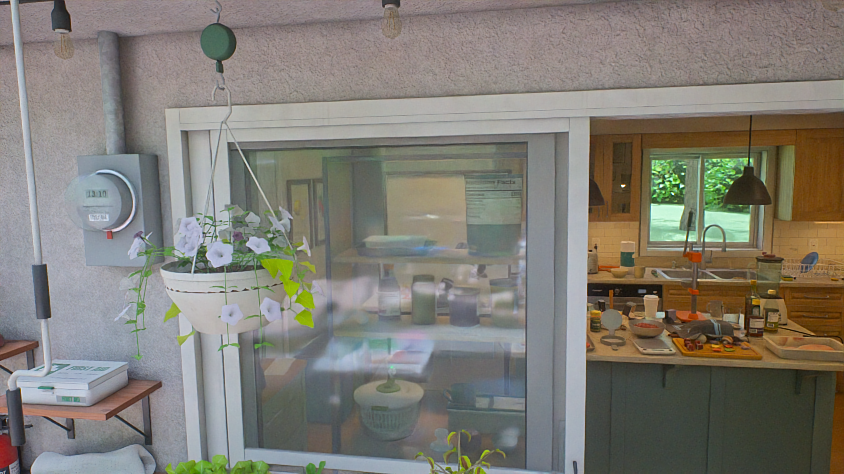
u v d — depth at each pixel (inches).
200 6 52.75
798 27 51.26
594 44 54.61
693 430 118.62
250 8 53.68
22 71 46.25
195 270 53.94
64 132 66.47
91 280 68.08
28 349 69.01
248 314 48.21
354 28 58.75
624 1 53.60
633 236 205.52
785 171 188.07
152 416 68.66
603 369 120.64
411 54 57.96
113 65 61.77
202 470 60.53
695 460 119.24
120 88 62.65
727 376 116.13
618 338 119.42
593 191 121.56
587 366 121.20
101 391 62.02
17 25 45.81
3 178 68.75
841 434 150.86
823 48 51.08
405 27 57.77
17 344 69.03
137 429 66.84
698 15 52.66
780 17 51.43
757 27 51.87
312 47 59.80
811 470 114.88
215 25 48.47
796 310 175.86
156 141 64.40
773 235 196.86
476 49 56.71
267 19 57.61
